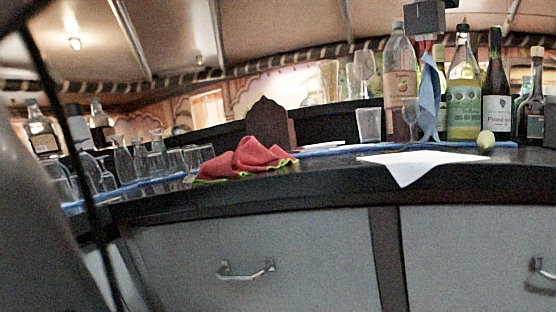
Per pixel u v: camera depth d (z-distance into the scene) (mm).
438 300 538
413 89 701
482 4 2537
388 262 499
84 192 115
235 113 4029
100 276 425
